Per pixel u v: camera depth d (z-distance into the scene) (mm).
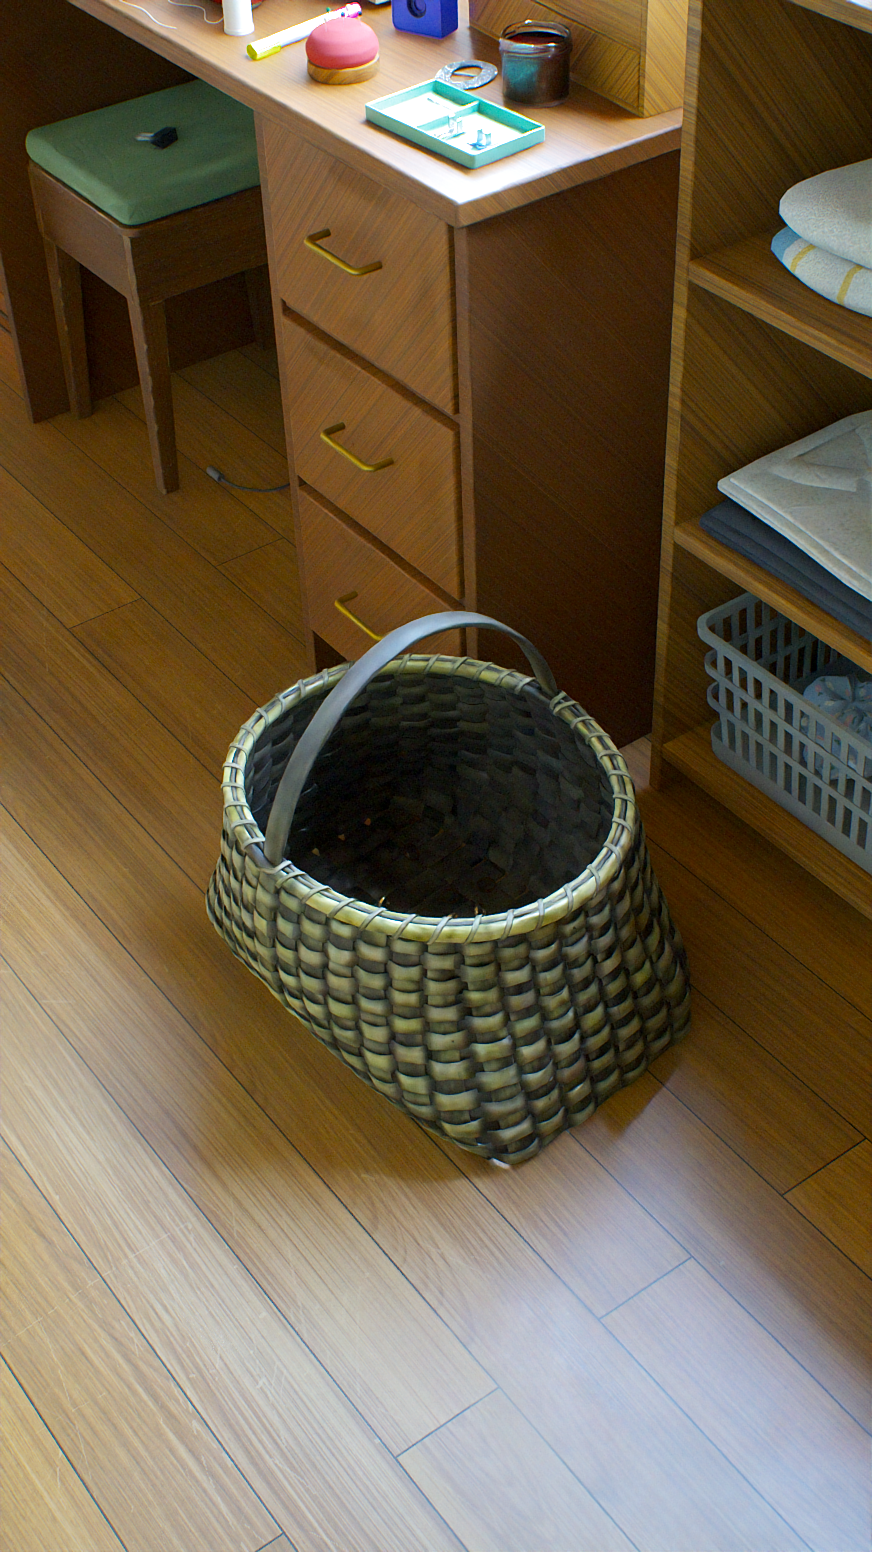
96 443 2737
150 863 2099
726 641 2078
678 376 1818
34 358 2723
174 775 2205
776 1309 1663
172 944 2008
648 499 2010
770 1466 1557
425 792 2120
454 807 2105
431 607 2007
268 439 2730
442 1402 1608
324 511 2119
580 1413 1597
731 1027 1899
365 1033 1726
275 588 2466
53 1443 1593
